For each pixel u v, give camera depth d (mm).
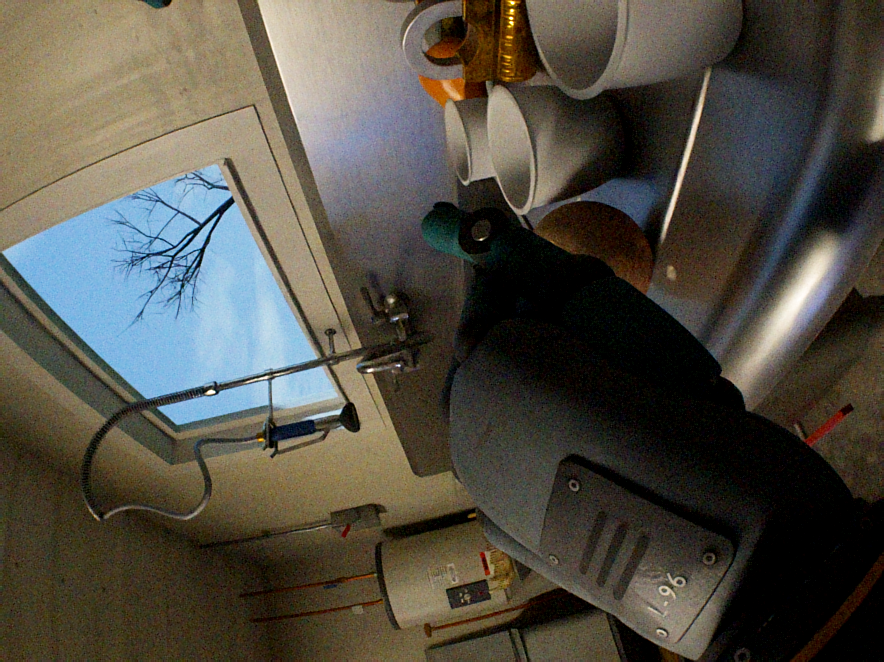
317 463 1670
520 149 276
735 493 67
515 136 272
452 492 2292
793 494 62
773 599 52
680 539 71
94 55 488
